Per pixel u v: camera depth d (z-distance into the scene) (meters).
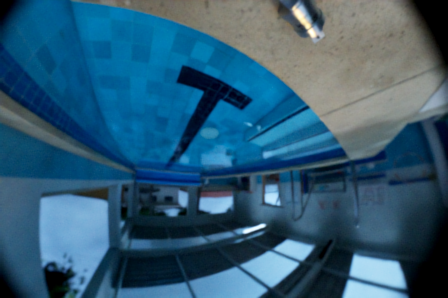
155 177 3.720
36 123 0.215
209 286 1.585
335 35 0.064
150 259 2.204
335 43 0.072
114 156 1.370
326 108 0.187
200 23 0.081
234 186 6.909
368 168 1.665
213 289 1.492
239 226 5.380
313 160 1.229
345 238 1.907
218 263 2.428
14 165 0.194
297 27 0.060
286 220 3.885
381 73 0.074
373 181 1.662
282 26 0.075
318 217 2.849
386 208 1.230
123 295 0.970
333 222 2.376
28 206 0.249
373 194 1.593
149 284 1.391
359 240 1.562
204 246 2.913
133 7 0.056
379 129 0.219
